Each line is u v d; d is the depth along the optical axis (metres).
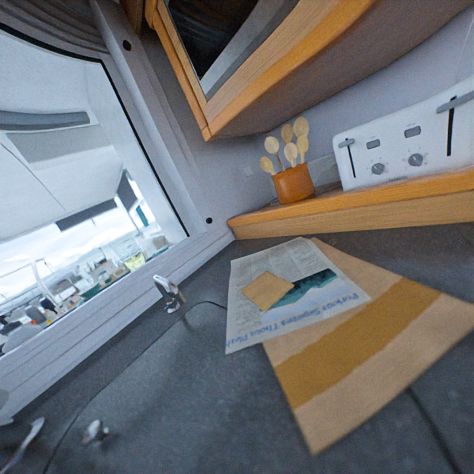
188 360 0.229
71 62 0.669
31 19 0.316
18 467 0.172
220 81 0.353
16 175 1.156
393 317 0.157
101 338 0.339
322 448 0.097
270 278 0.319
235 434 0.127
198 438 0.133
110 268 3.471
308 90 0.396
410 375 0.109
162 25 0.352
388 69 0.391
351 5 0.179
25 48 0.585
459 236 0.202
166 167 0.530
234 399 0.158
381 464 0.085
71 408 0.209
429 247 0.214
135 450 0.138
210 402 0.163
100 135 1.189
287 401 0.138
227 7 0.259
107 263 3.434
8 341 0.328
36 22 0.320
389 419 0.097
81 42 0.365
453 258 0.179
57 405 0.224
